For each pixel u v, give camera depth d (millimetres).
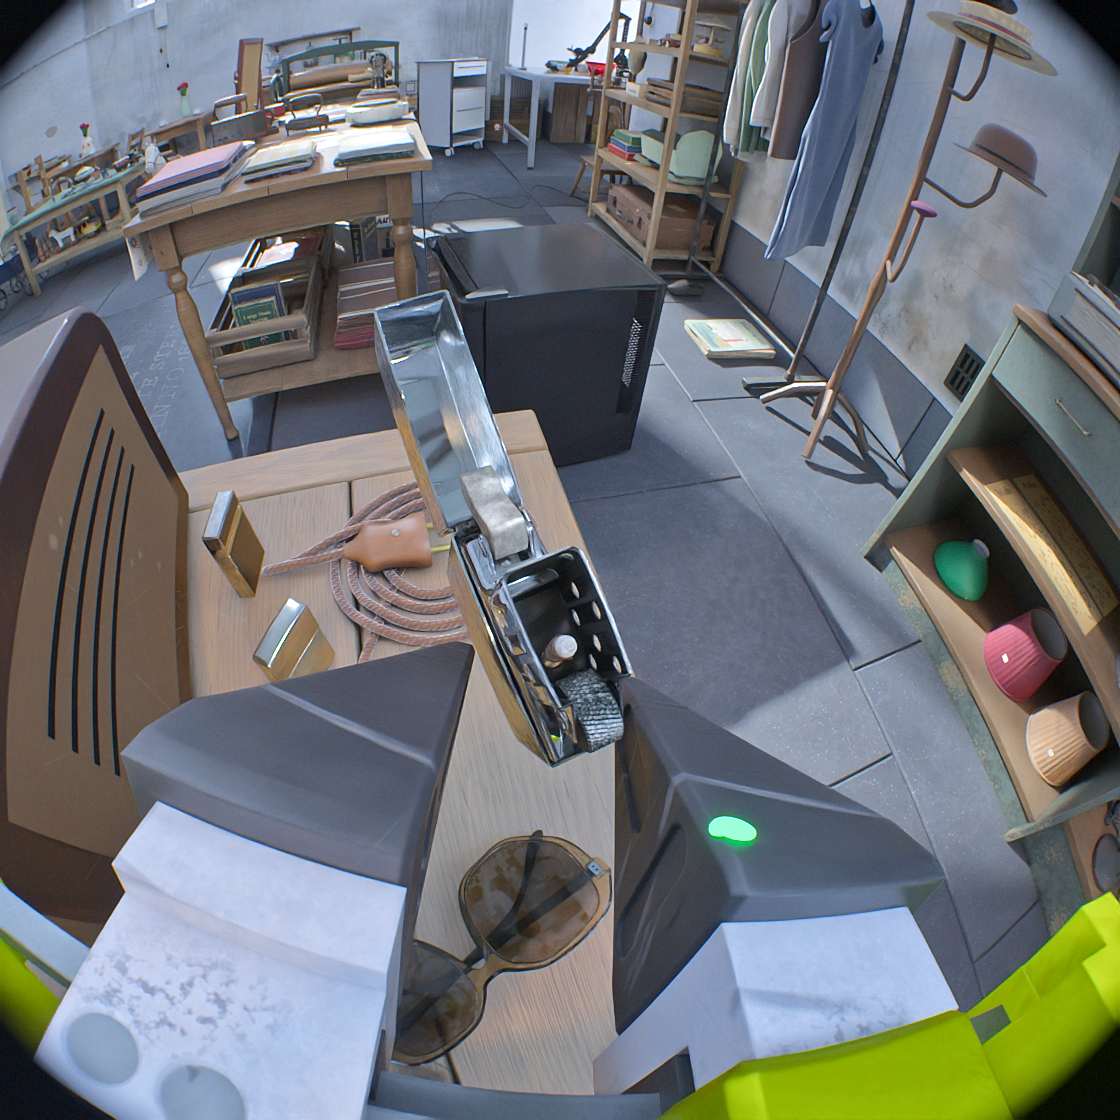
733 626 1211
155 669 215
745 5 1241
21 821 83
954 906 800
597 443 1432
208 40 2627
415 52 3538
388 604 310
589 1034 181
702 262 2493
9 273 2057
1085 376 619
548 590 77
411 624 301
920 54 905
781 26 977
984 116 835
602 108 2223
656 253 2255
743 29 1108
